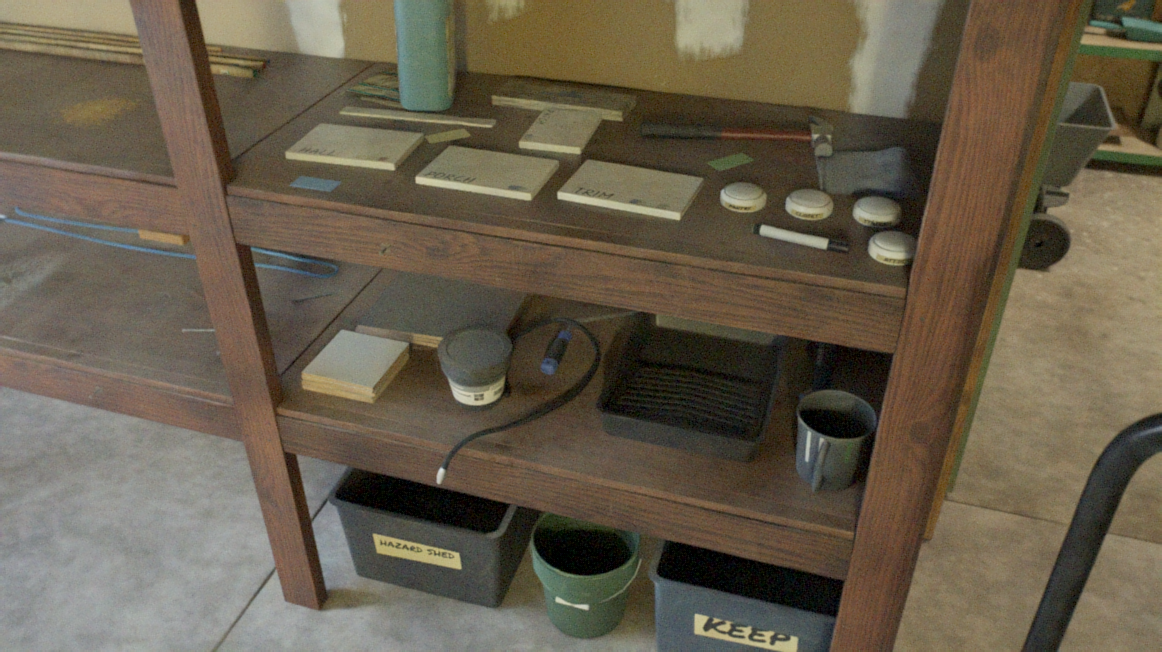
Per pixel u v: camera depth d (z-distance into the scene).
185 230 1.659
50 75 2.024
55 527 2.376
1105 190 3.823
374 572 2.205
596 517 1.721
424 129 1.769
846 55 1.770
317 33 2.090
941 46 1.711
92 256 2.324
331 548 2.311
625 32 1.877
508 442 1.754
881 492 1.491
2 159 1.717
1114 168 3.987
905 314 1.317
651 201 1.498
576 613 2.032
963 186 1.199
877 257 1.363
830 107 1.830
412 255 1.533
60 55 2.128
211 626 2.126
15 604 2.181
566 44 1.928
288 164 1.650
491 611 2.152
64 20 2.287
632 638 2.089
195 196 1.607
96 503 2.443
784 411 1.819
